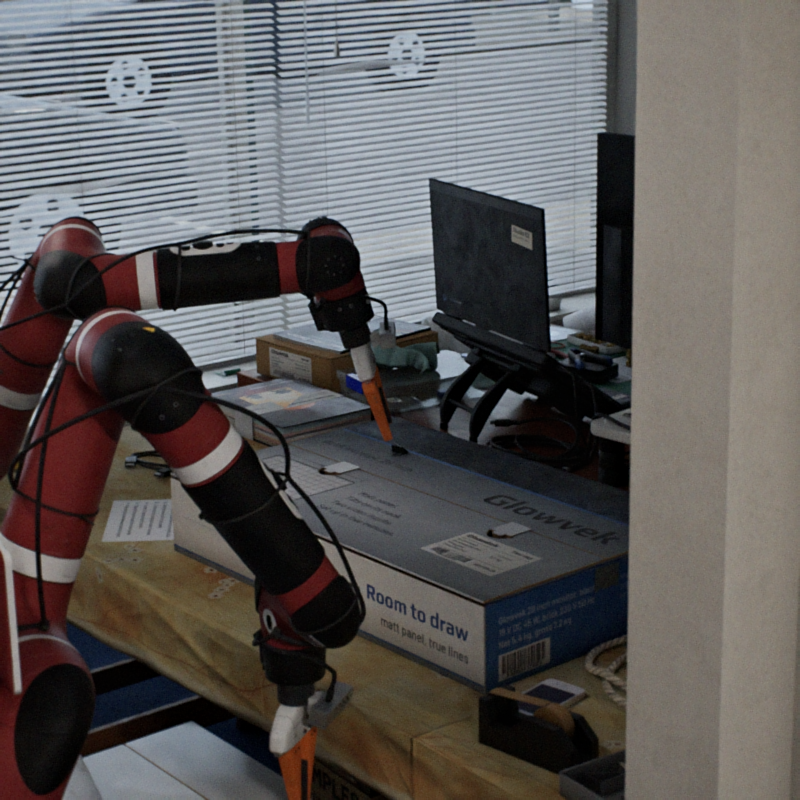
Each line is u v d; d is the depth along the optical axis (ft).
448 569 8.640
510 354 11.783
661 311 5.526
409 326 13.617
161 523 10.625
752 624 5.637
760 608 5.645
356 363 9.984
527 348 11.571
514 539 9.002
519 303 11.570
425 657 8.661
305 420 11.950
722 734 5.656
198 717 12.143
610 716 8.148
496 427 12.182
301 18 17.237
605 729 8.028
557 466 11.302
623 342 11.234
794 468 5.609
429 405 12.699
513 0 18.759
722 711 5.633
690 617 5.659
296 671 8.031
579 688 8.353
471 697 8.358
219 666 9.193
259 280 9.421
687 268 5.411
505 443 11.848
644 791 5.968
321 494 9.691
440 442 10.511
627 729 5.980
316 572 7.462
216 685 9.254
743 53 5.118
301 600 7.474
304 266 9.448
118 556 10.119
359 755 8.312
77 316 9.380
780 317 5.432
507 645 8.417
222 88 16.867
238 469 7.178
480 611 8.292
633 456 5.732
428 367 12.677
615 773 7.504
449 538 9.032
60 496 7.489
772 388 5.474
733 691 5.646
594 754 7.688
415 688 8.459
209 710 12.193
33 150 15.857
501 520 9.268
